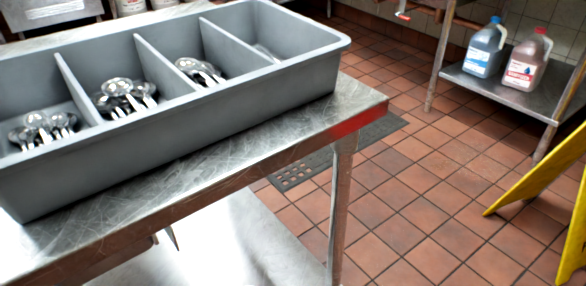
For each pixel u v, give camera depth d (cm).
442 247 148.9
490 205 165.3
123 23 96.2
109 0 317.1
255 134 58.7
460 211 163.0
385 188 174.3
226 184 52.1
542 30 173.2
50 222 45.3
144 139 48.4
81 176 45.9
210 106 52.0
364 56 282.5
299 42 71.9
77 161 44.3
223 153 55.1
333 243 91.6
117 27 94.1
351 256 145.8
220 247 118.6
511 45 228.8
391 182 177.3
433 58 278.5
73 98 63.8
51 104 64.1
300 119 61.7
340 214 84.9
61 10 298.6
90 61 65.1
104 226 44.8
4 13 278.2
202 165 53.1
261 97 57.2
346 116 62.3
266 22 78.5
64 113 60.1
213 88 50.2
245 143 56.9
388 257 145.2
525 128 209.3
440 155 192.2
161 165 53.2
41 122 57.2
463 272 139.7
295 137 57.9
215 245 119.3
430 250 147.5
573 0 201.0
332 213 85.7
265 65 59.1
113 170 48.2
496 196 169.5
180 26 72.0
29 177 41.8
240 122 57.6
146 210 46.7
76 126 60.0
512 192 146.5
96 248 44.0
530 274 138.8
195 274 111.3
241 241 120.3
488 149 195.4
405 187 174.6
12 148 55.8
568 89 157.3
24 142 55.0
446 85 247.3
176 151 53.0
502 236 152.3
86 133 42.6
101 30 92.7
